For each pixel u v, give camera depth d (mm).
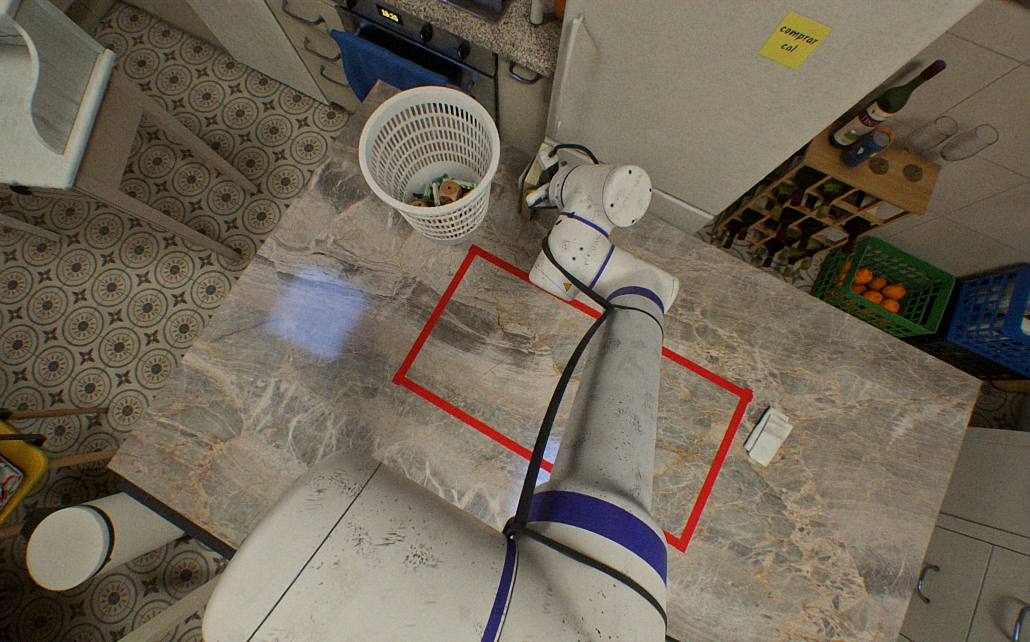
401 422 919
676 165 982
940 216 1423
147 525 1340
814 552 870
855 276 1684
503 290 977
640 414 374
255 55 1726
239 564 193
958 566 1319
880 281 1708
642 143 970
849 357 948
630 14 700
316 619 187
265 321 962
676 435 915
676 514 884
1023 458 1305
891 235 1603
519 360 946
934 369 943
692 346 952
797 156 1423
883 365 945
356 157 1042
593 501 279
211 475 897
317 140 1915
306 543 200
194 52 2005
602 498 281
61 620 1537
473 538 238
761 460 888
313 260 991
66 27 1039
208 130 1925
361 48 1177
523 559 243
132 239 1822
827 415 923
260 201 1857
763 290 978
